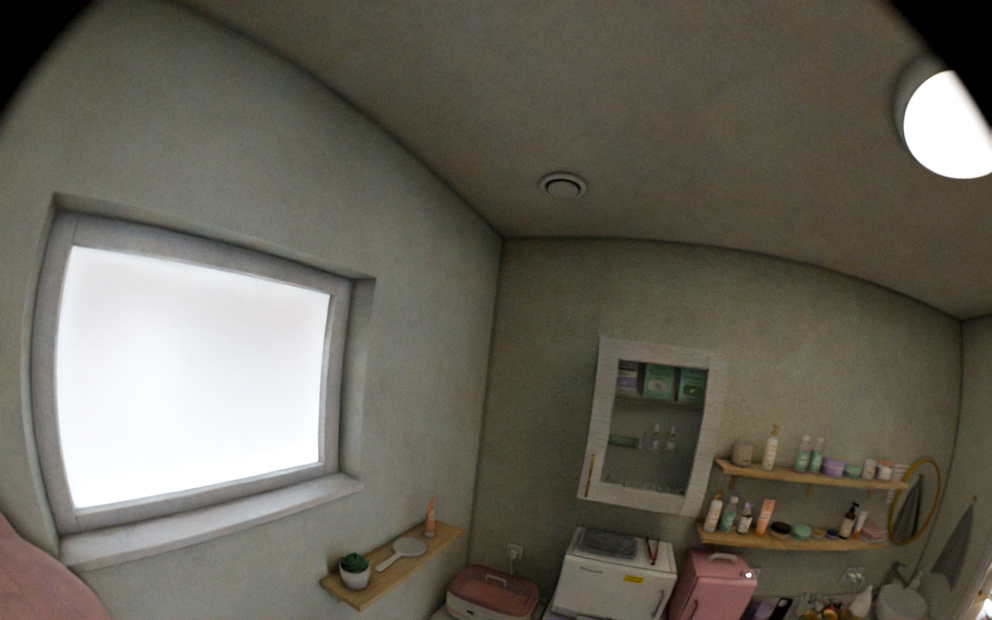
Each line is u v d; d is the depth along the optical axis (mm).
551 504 1444
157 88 158
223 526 457
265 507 581
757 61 228
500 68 456
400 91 533
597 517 1356
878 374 760
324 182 584
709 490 1152
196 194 336
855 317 815
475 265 1303
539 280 1449
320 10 238
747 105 357
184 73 184
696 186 750
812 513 917
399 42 370
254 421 652
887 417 729
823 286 890
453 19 316
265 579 552
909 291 580
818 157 374
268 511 569
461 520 1505
